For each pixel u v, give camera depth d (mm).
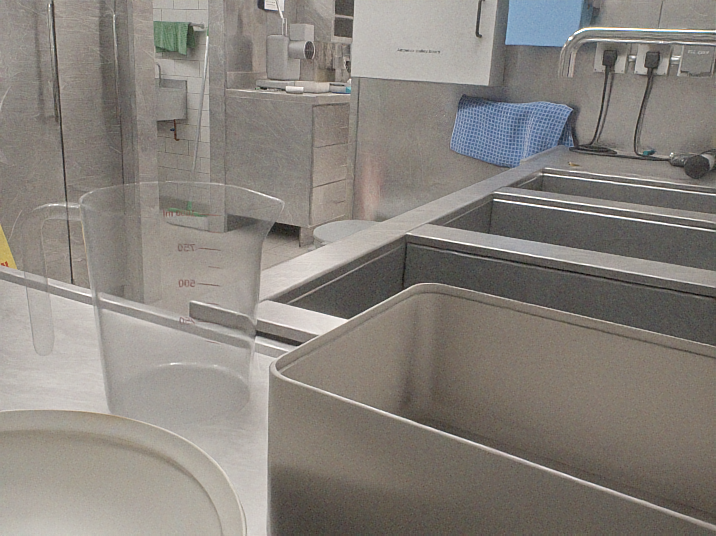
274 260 3880
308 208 4078
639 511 234
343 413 295
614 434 410
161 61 4630
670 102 1920
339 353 373
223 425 459
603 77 1986
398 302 429
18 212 2551
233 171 4274
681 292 772
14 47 2419
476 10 1972
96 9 2697
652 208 1174
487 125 2090
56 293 680
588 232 1187
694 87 1884
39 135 2571
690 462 390
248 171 4221
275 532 335
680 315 776
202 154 4651
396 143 2338
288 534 330
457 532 277
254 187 4228
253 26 4297
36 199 2610
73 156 2725
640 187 1497
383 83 2309
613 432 410
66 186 2721
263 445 438
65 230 2755
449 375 462
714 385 374
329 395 297
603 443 415
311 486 315
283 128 4030
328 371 367
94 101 2767
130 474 357
